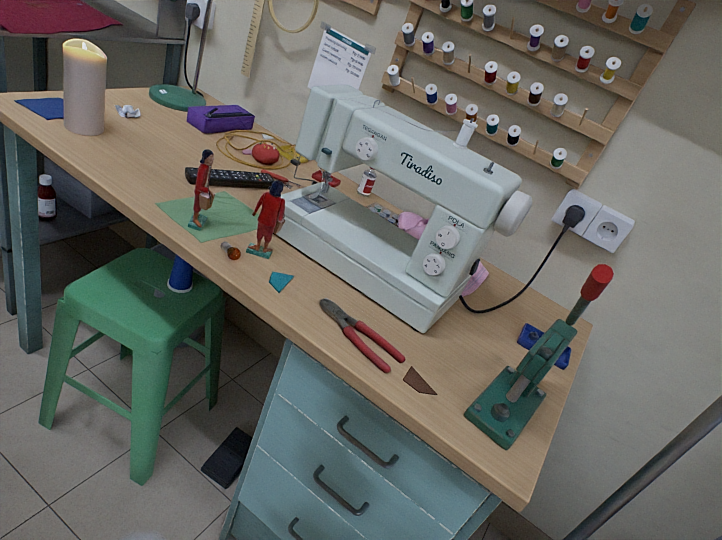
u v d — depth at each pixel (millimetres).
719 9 862
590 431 1254
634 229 1047
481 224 779
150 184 987
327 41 1265
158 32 1423
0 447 1231
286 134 1432
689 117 934
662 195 1000
